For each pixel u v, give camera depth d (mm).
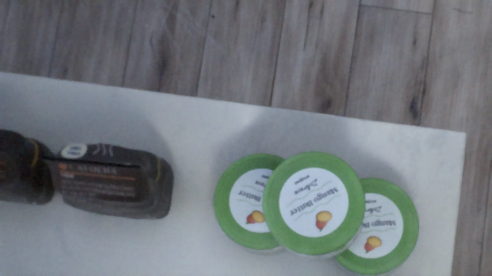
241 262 1059
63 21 1880
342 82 1855
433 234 1063
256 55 1865
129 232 1066
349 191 930
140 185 939
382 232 994
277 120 1086
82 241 1065
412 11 1879
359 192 930
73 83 1095
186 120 1087
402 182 1073
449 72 1857
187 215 1069
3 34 1877
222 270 1058
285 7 1881
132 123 1087
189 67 1863
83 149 952
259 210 999
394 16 1876
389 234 993
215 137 1083
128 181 937
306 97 1851
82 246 1064
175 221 1068
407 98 1849
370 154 1078
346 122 1085
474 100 1847
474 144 1833
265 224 996
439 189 1071
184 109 1089
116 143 1083
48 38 1875
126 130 1085
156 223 1067
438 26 1872
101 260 1061
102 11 1883
